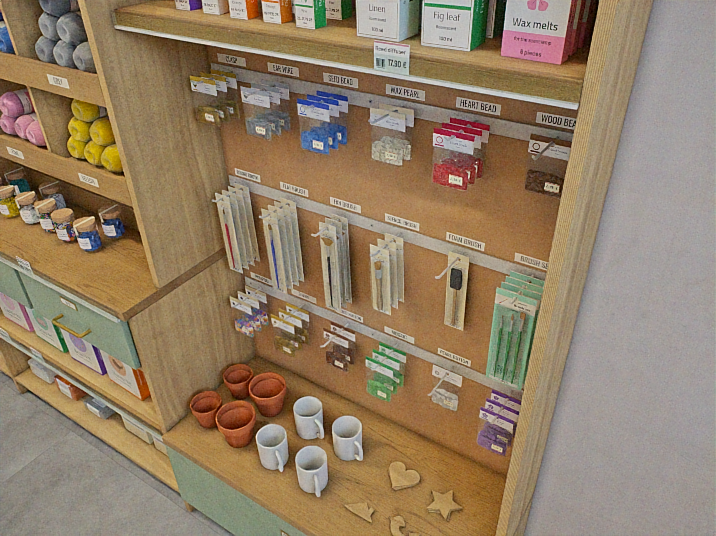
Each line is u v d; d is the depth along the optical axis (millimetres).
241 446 1687
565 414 1385
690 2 866
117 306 1495
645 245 1081
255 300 1735
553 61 834
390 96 1219
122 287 1561
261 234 1678
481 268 1304
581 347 1268
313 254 1595
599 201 1030
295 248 1586
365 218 1418
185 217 1553
